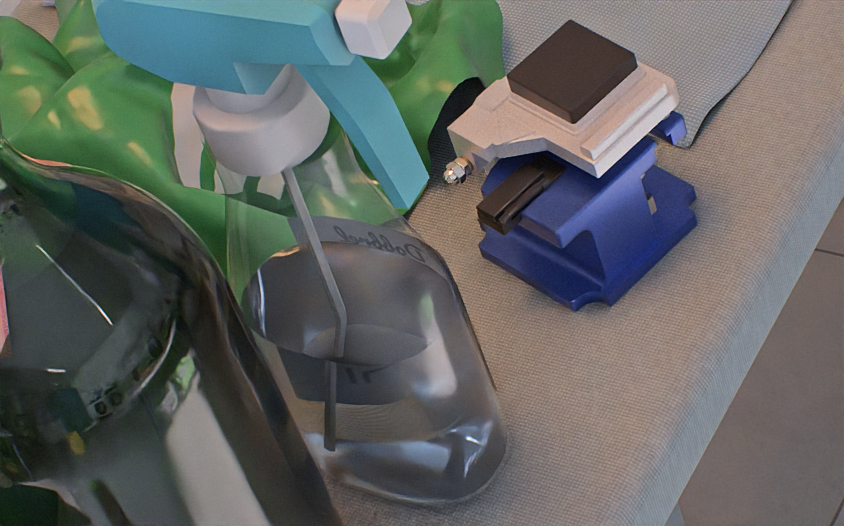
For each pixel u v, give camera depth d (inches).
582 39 30.73
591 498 29.23
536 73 30.53
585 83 30.21
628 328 30.87
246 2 24.15
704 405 30.32
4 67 33.15
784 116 32.64
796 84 32.99
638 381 30.25
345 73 24.91
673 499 30.12
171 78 25.75
